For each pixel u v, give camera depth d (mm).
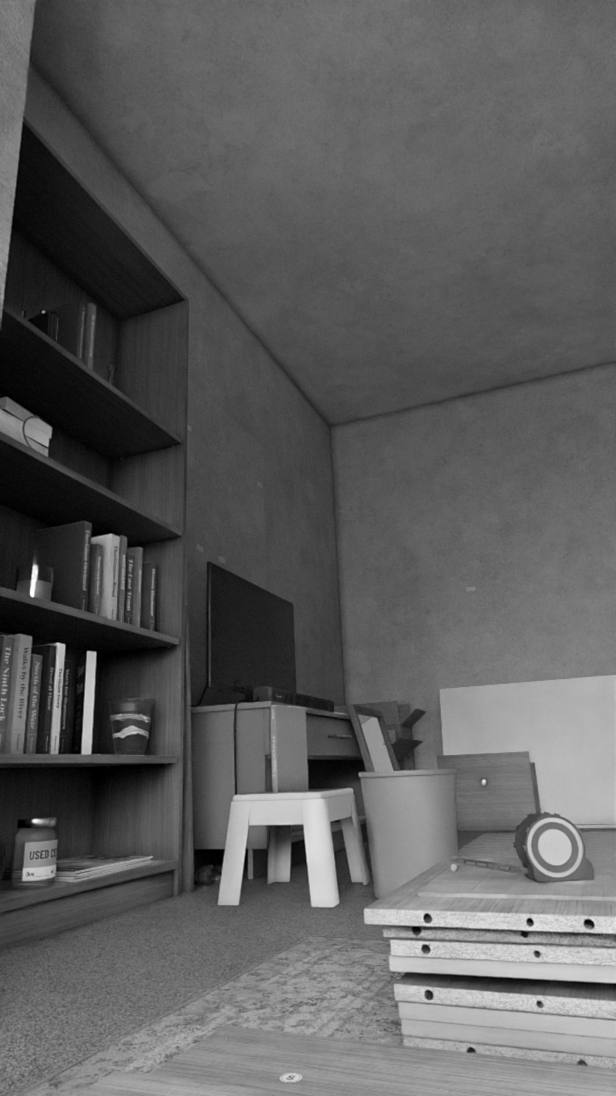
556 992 688
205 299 3108
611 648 3586
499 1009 692
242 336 3437
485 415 4187
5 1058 760
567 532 3823
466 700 3780
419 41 2177
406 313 3473
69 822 1821
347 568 4268
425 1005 716
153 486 2138
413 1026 716
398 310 3448
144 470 2168
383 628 4080
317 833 1612
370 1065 647
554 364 3969
